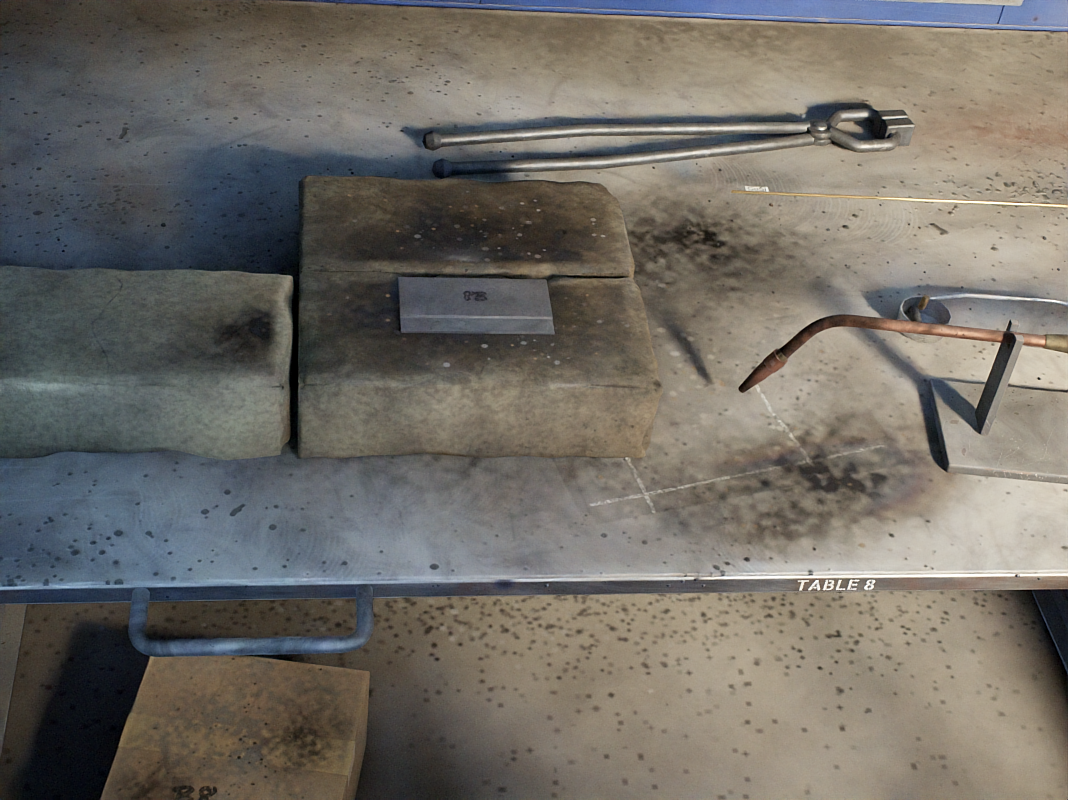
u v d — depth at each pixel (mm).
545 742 2019
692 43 1508
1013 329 1087
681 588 1019
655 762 2015
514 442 1062
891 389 1166
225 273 1080
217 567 974
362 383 1015
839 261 1276
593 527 1032
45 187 1236
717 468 1085
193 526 997
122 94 1342
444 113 1374
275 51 1418
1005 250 1312
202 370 1007
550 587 1005
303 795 1762
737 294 1230
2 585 949
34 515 990
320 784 1775
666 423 1113
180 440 1027
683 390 1140
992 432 1131
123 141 1292
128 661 2043
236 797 1751
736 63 1489
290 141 1318
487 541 1014
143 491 1014
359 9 1488
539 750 2009
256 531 999
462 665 2094
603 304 1100
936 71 1517
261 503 1017
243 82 1375
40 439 1015
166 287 1063
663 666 2127
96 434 1016
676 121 1404
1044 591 2299
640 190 1320
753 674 2135
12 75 1344
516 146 1348
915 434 1133
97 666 2033
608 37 1498
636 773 2000
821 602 2243
